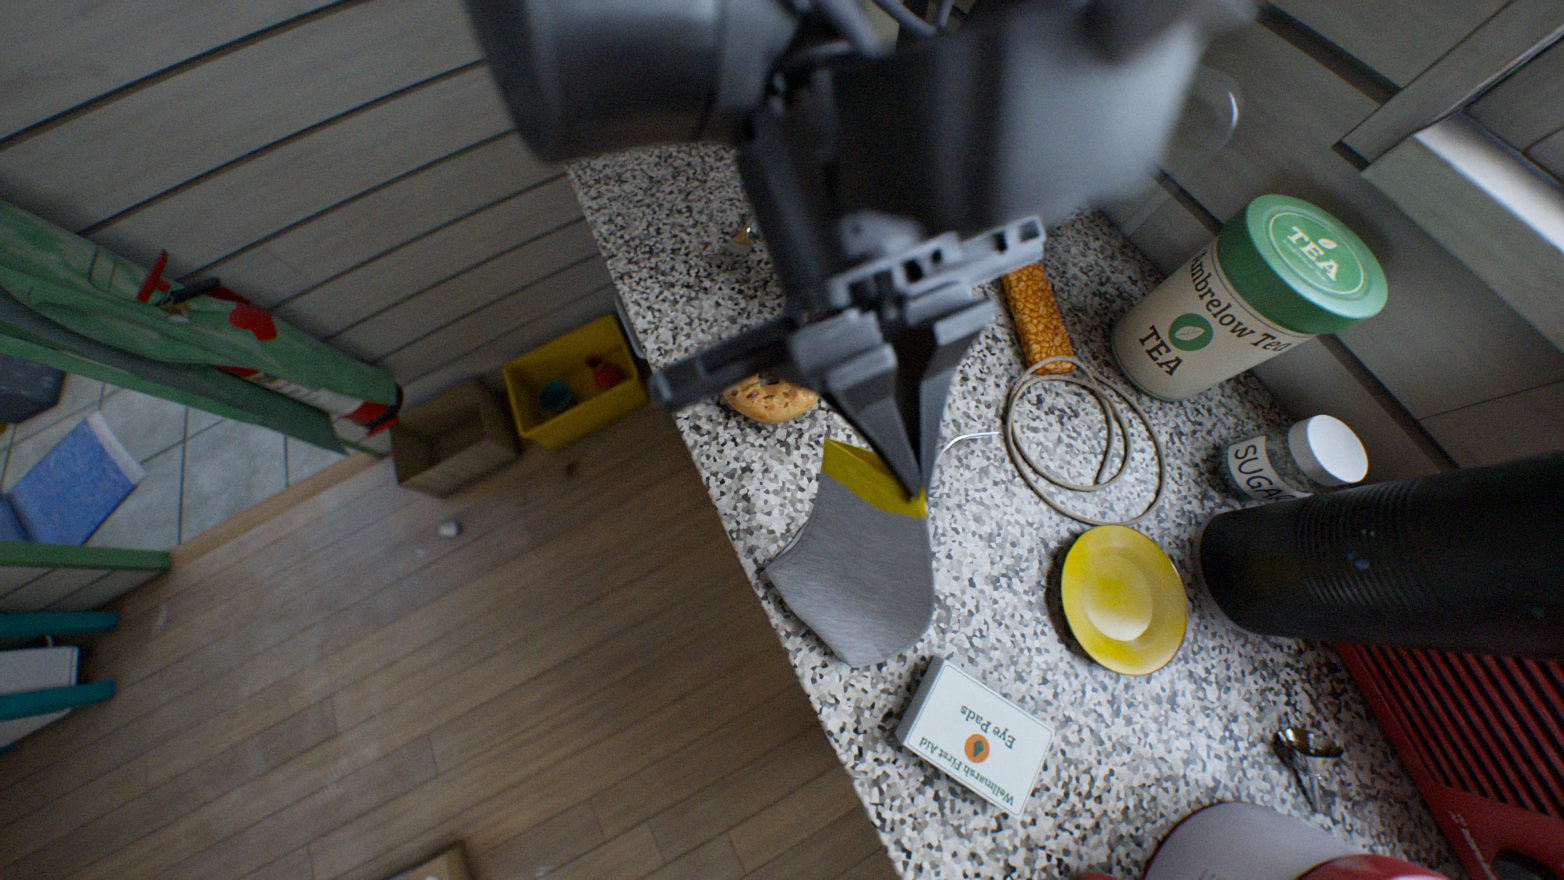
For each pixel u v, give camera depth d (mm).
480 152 725
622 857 911
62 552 902
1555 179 186
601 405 1184
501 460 1214
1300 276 210
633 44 72
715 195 406
